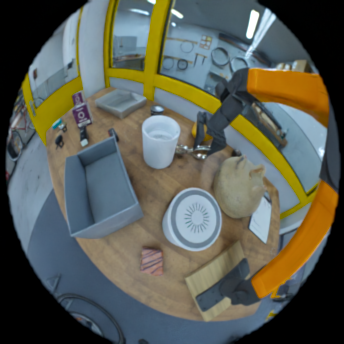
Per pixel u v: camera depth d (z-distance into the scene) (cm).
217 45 205.2
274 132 92.4
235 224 28.3
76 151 30.0
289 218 46.3
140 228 23.6
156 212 26.8
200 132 29.1
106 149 30.1
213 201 19.0
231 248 22.3
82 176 23.4
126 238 21.3
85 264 49.2
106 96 51.8
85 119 35.3
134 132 41.0
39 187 58.5
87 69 49.4
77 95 38.7
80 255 52.1
